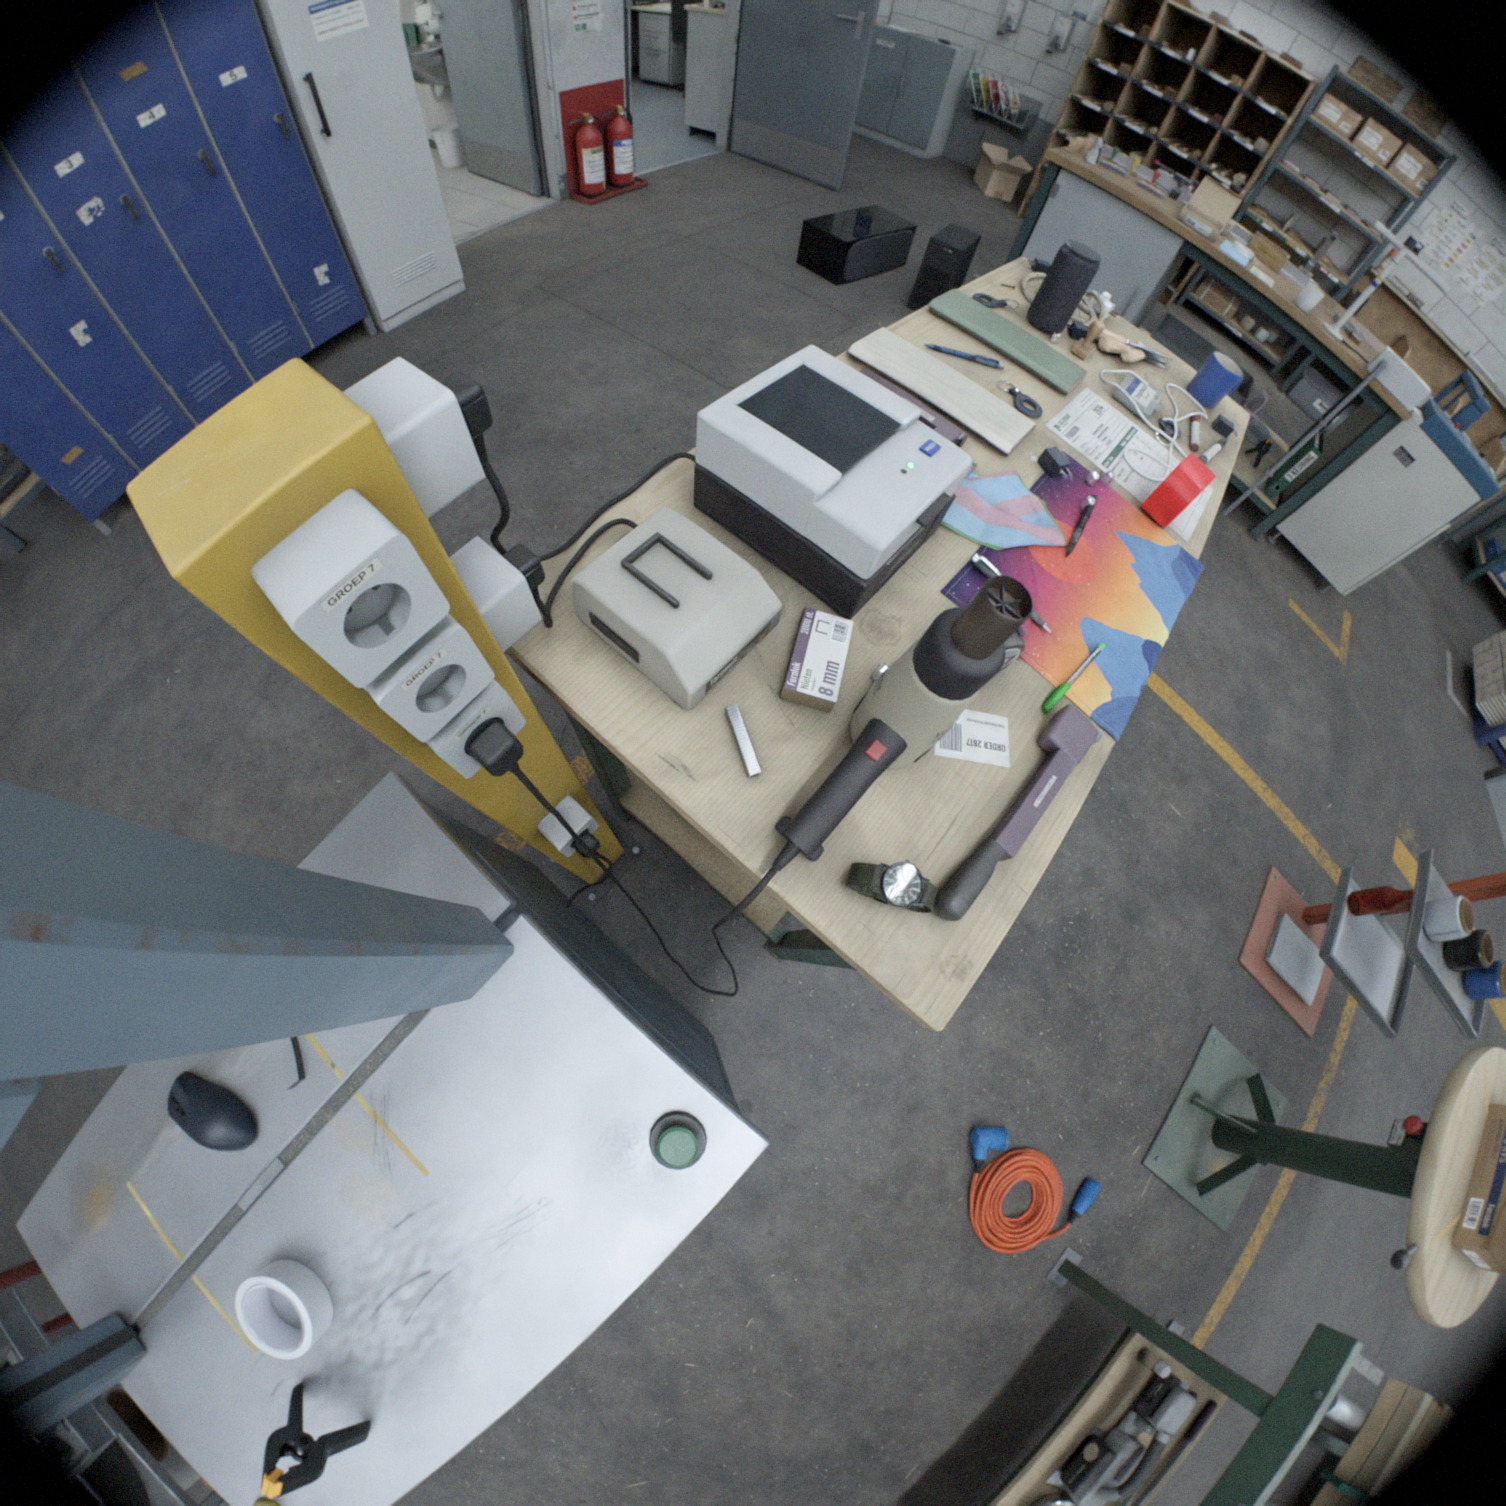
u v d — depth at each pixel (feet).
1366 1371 3.054
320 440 0.695
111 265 3.245
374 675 0.903
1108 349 2.839
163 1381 1.115
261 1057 1.642
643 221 8.006
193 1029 0.590
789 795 1.781
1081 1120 4.145
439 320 6.720
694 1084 1.778
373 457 0.769
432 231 5.867
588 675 1.855
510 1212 1.584
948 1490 2.960
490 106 6.906
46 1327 1.475
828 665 1.834
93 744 4.396
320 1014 0.904
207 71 2.486
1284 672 5.975
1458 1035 4.534
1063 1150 4.056
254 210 4.062
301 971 0.759
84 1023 0.407
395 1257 1.481
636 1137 1.707
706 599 1.717
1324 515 5.827
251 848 4.294
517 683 1.613
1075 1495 2.165
